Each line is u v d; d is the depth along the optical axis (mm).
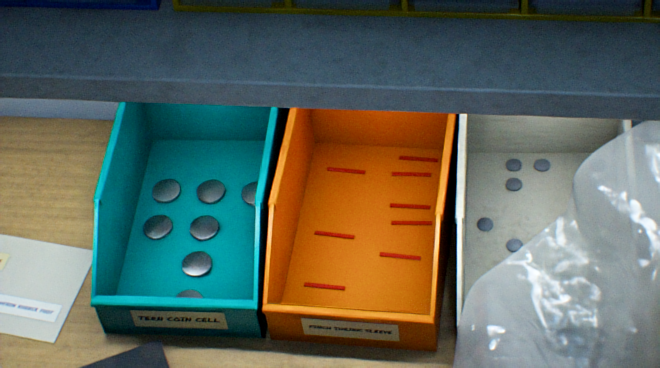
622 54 667
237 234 933
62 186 981
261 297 866
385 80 670
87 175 985
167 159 982
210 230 933
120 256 920
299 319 859
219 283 908
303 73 679
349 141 973
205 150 985
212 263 919
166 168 977
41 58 702
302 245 922
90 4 721
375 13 699
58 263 936
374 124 955
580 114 664
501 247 906
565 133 938
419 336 853
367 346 871
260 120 969
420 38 687
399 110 679
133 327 888
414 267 902
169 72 688
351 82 672
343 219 933
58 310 910
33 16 723
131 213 944
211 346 882
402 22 695
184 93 690
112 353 886
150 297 863
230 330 880
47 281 927
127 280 917
